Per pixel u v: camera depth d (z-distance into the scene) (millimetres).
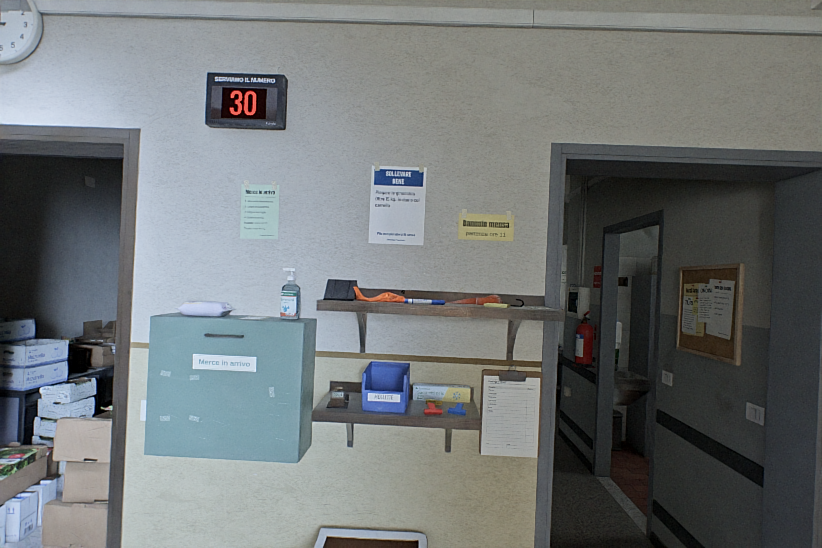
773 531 1937
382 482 1798
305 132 1813
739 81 1766
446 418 1513
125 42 1835
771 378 1985
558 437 5152
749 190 2290
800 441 1819
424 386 1723
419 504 1793
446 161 1796
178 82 1829
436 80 1799
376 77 1806
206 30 1826
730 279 2383
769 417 1987
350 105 1808
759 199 2218
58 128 1836
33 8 1806
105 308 5367
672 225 3003
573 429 4730
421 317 1796
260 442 1621
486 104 1793
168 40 1830
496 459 1786
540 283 1784
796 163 1752
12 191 4110
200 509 1818
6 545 2750
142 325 1828
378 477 1798
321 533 1713
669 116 1773
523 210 1787
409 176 1799
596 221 4376
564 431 5076
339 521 1802
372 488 1799
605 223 4150
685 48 1772
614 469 4309
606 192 4158
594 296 4344
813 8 1751
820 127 1756
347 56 1810
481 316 1511
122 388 1823
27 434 3492
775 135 1761
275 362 1621
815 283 1781
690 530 2661
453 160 1796
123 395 1823
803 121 1758
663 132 1773
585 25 1759
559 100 1785
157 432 1632
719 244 2508
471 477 1788
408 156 1801
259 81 1768
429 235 1797
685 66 1772
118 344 1825
